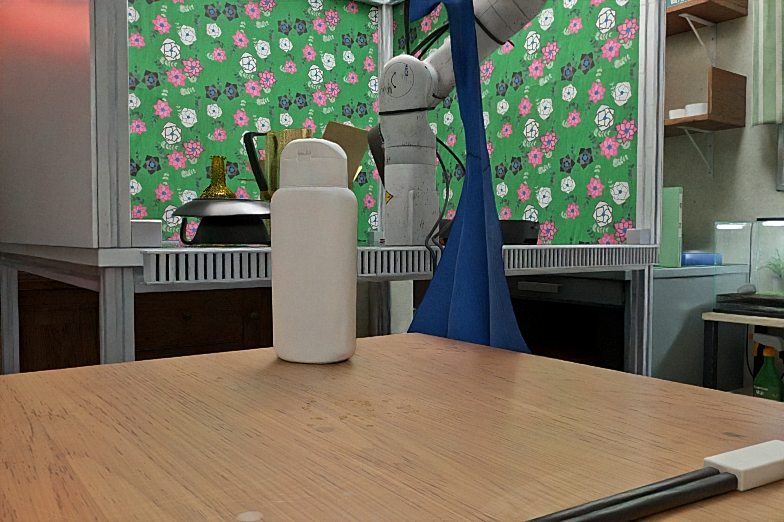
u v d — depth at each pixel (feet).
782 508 0.778
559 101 5.928
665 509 0.766
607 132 5.537
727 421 1.146
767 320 6.119
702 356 6.850
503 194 6.500
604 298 6.245
